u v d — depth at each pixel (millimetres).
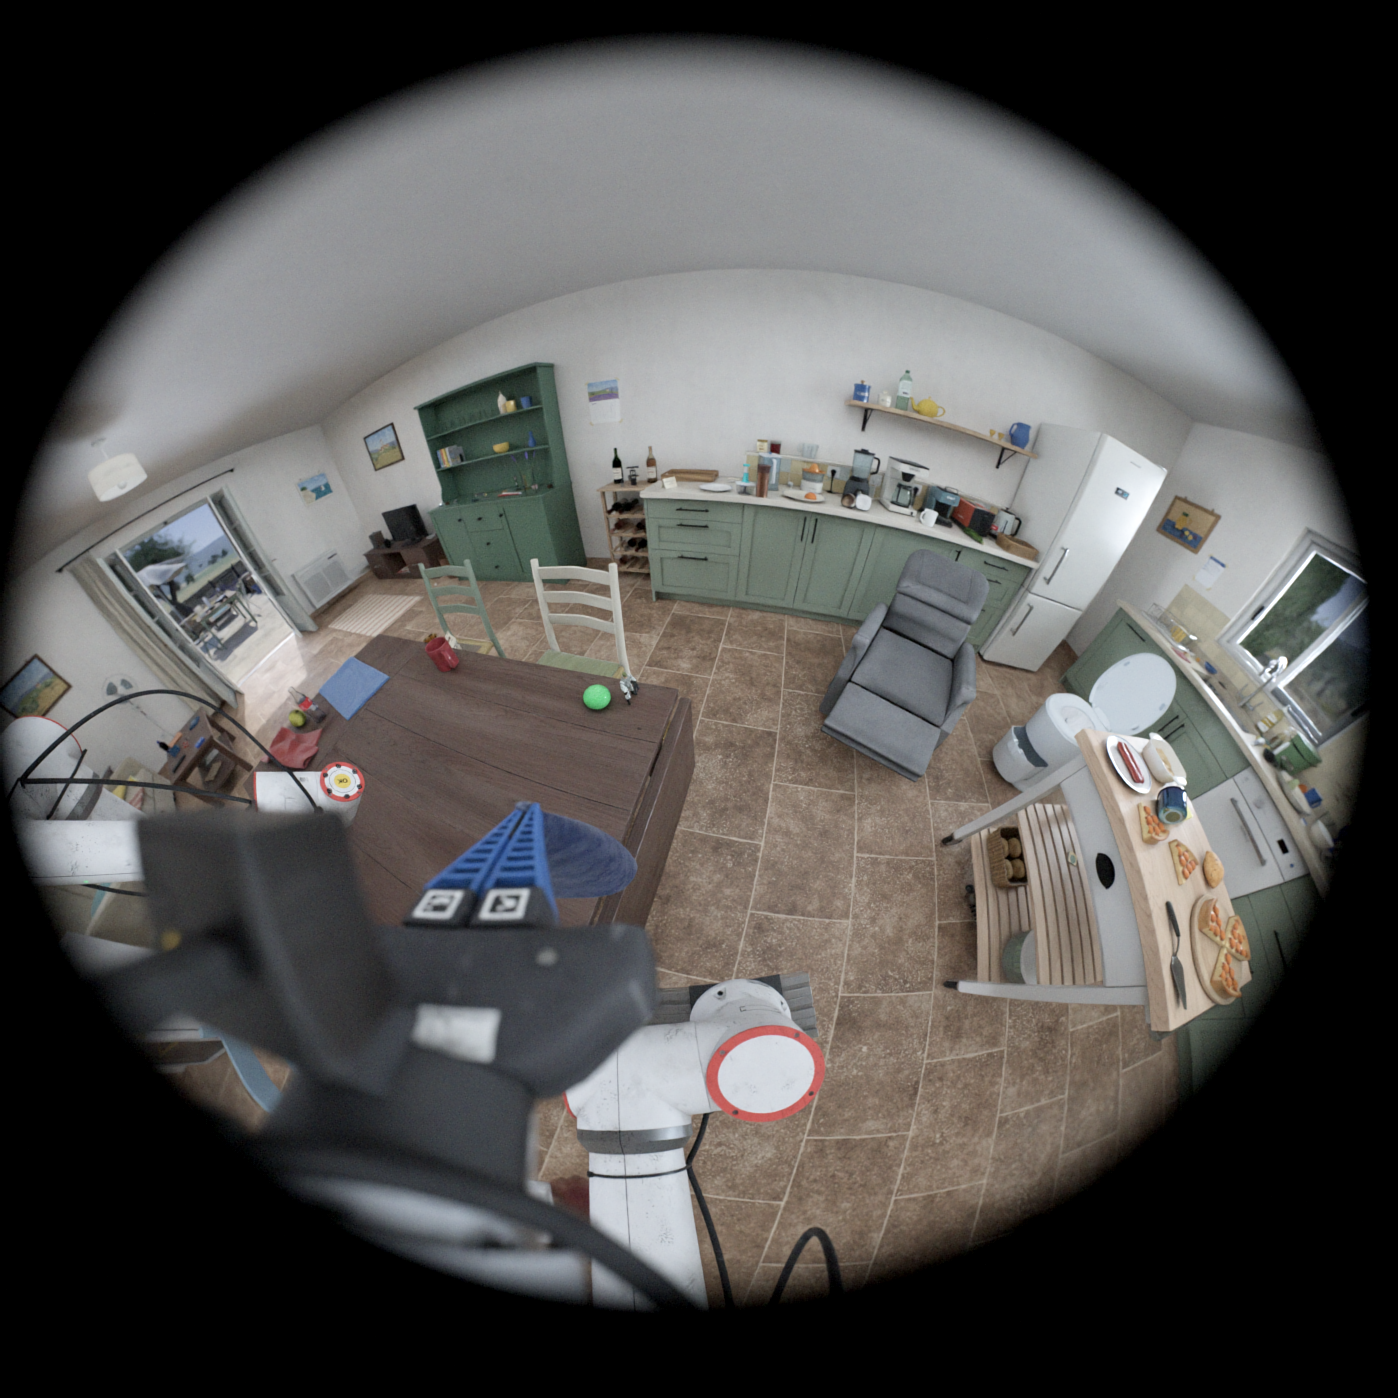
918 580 1443
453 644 1347
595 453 2193
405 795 614
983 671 1873
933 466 1615
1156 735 399
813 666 1951
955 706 1128
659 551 2157
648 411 1872
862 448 1542
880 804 1288
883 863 1089
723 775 1456
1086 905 446
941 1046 478
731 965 862
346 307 508
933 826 1169
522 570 2712
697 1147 104
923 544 1603
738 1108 125
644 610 2412
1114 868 310
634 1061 171
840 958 834
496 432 2105
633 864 353
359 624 2575
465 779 661
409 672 934
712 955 894
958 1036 485
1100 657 1322
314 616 2862
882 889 1009
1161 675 599
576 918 462
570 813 617
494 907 91
